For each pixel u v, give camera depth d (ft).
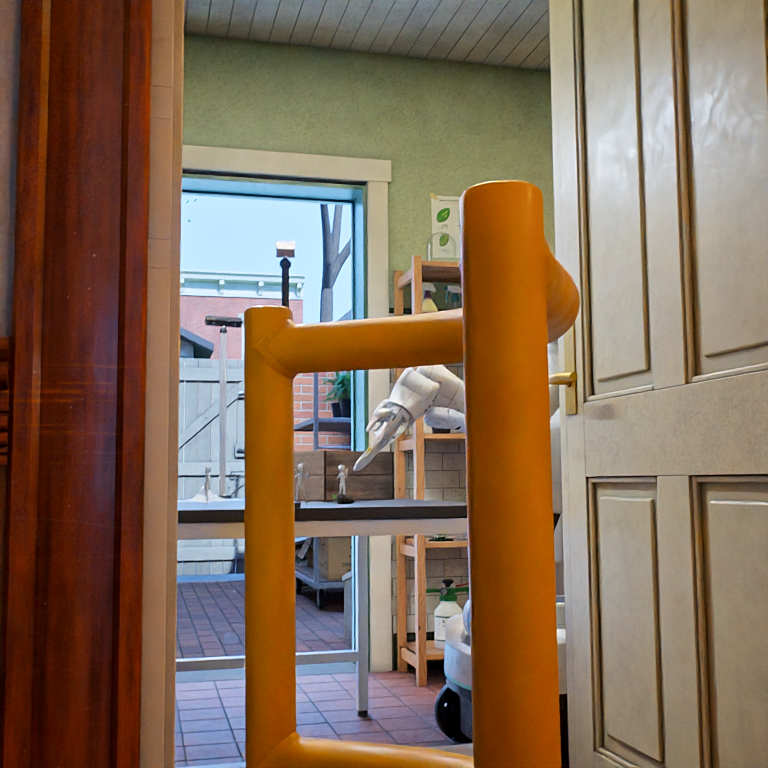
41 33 2.745
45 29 2.756
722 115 5.010
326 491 8.692
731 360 4.939
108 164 2.767
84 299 2.707
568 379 6.269
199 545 25.469
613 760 6.022
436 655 12.329
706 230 5.136
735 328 4.871
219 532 6.551
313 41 13.732
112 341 2.725
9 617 2.576
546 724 2.798
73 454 2.660
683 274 5.329
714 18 5.095
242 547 25.666
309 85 13.831
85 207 2.732
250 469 4.968
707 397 5.051
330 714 10.835
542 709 2.795
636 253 5.863
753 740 4.676
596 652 6.283
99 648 2.635
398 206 13.982
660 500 5.491
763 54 4.685
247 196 14.033
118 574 2.659
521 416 2.858
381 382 13.608
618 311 6.074
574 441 6.594
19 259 2.671
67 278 2.704
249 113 13.575
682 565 5.258
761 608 4.632
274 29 13.353
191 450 25.657
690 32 5.322
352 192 13.992
